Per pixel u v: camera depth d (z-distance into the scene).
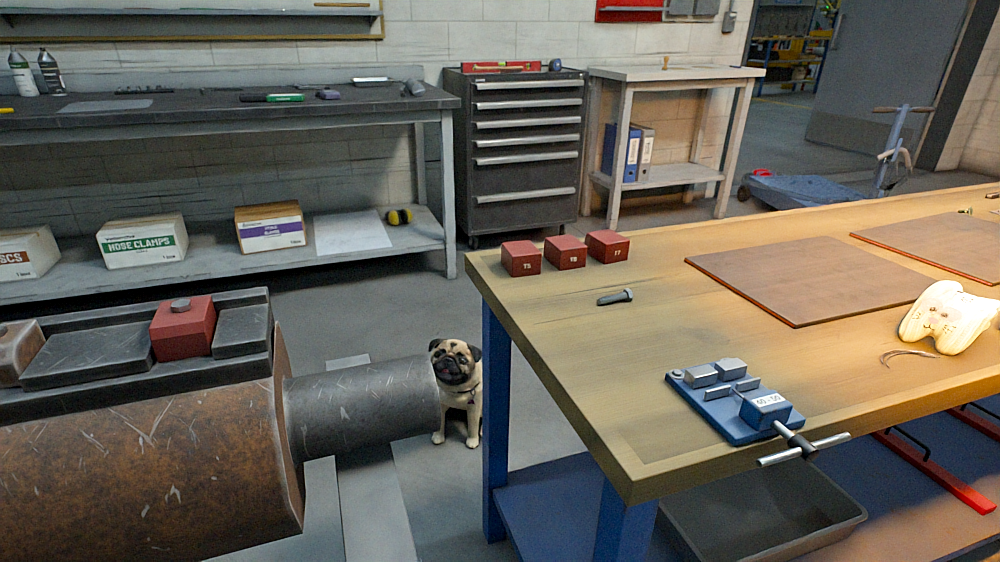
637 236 1.110
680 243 1.076
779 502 1.216
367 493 0.680
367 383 0.704
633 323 0.794
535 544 1.122
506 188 2.857
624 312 0.823
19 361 0.545
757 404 0.567
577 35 3.087
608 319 0.804
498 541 1.347
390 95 2.369
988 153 4.490
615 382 0.665
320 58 2.705
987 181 4.364
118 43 2.412
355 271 2.785
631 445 0.567
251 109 2.038
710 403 0.611
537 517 1.183
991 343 0.747
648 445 0.567
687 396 0.628
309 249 2.547
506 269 0.960
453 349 1.480
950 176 4.500
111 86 2.461
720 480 1.274
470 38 2.901
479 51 2.946
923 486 1.264
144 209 2.743
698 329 0.779
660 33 3.250
